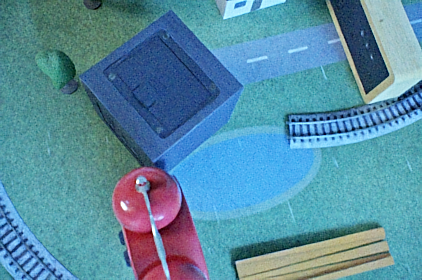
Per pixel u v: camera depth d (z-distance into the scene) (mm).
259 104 495
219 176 468
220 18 520
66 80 440
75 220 443
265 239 455
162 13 515
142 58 385
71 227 441
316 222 464
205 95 381
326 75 512
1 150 455
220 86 384
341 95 507
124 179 321
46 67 414
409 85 465
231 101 396
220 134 481
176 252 321
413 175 488
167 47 390
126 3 515
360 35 481
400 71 435
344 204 472
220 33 515
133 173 323
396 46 442
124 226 314
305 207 468
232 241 451
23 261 424
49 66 414
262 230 457
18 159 454
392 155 493
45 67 414
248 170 473
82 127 470
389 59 438
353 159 487
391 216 473
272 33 521
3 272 424
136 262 316
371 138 496
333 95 506
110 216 447
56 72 417
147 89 378
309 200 470
